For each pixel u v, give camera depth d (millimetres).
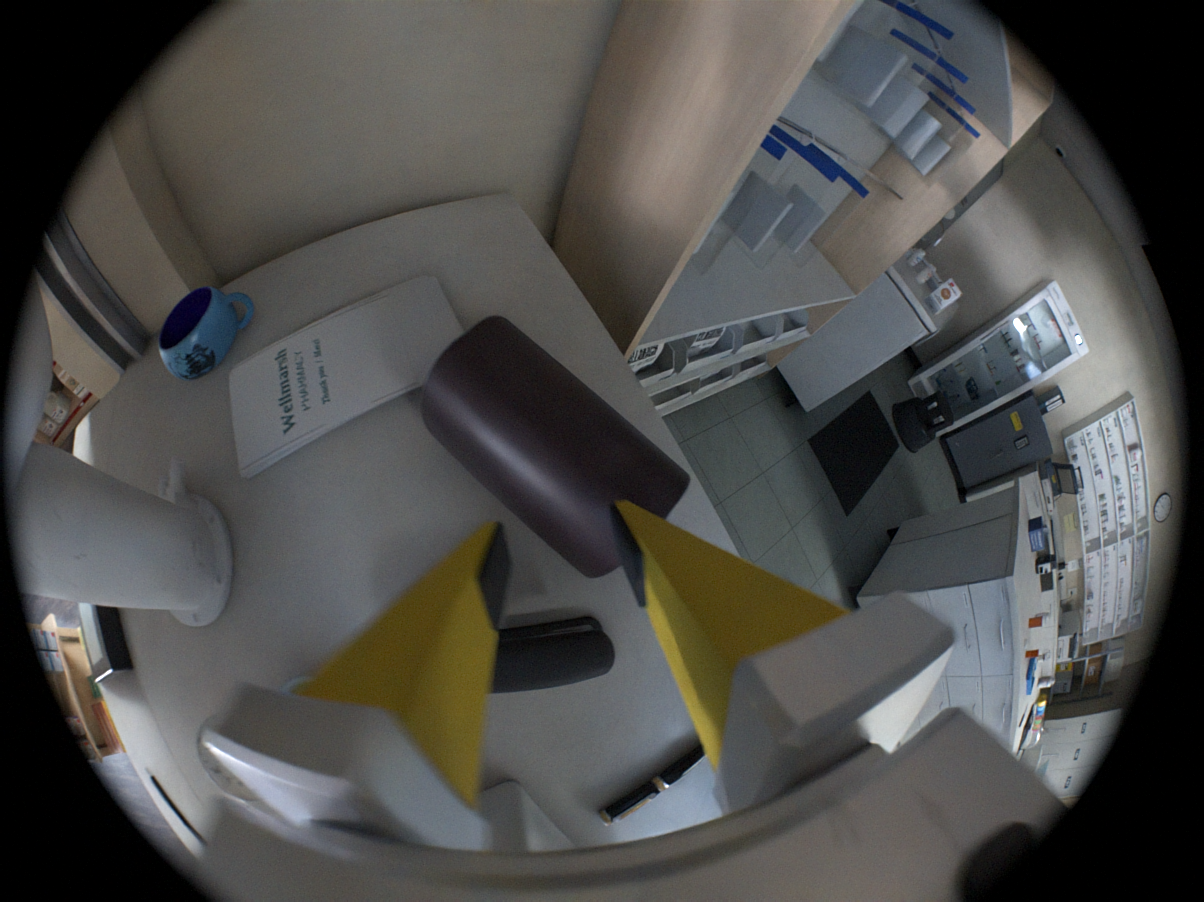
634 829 192
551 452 188
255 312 260
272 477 222
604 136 402
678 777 209
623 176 420
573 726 224
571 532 199
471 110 325
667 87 271
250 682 154
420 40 183
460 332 305
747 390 1661
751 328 1202
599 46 282
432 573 64
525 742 210
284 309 273
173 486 153
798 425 1688
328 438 250
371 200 379
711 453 1462
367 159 313
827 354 1365
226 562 176
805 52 132
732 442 1515
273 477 223
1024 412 1368
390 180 368
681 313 690
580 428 195
